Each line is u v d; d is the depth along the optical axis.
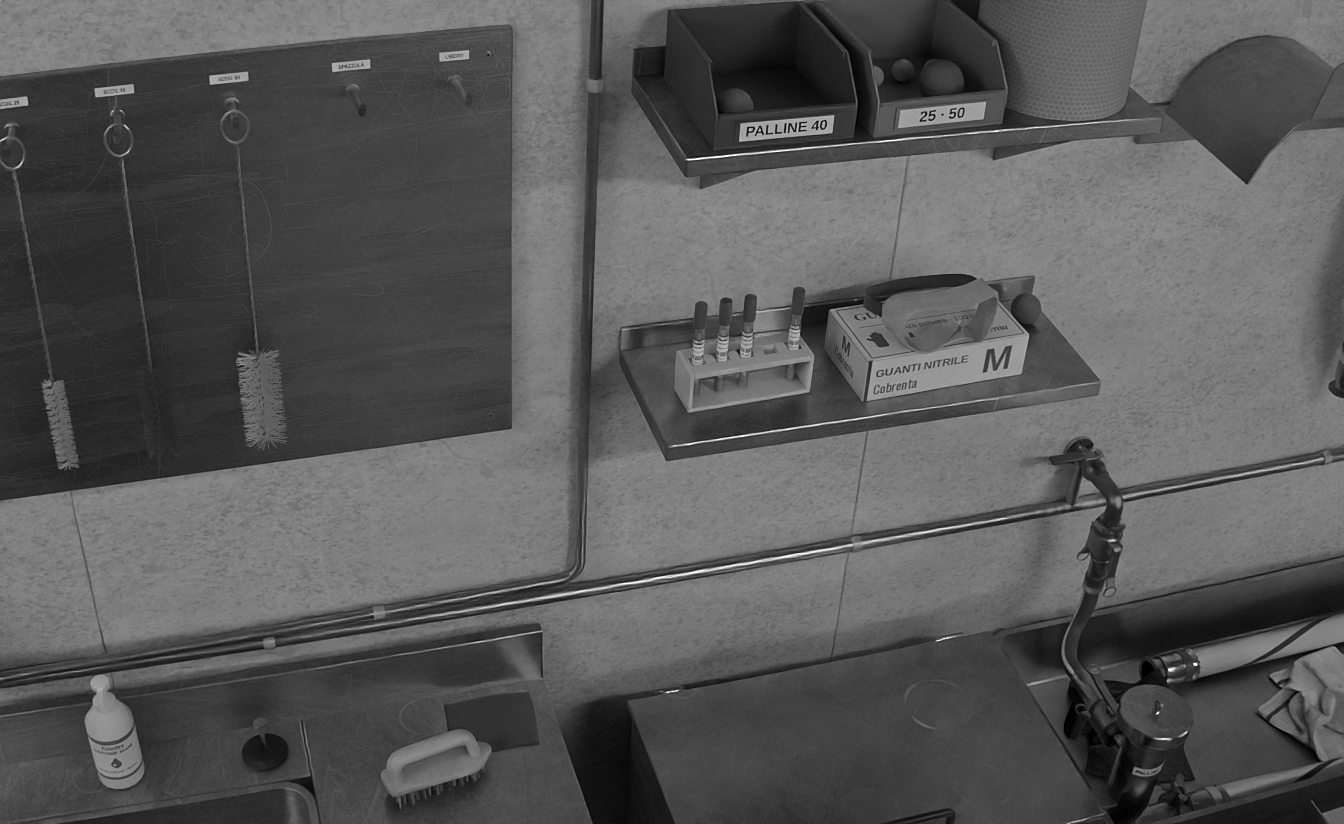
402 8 1.855
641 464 2.359
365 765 2.330
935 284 2.264
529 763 2.354
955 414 2.178
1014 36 1.931
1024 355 2.210
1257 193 2.419
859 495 2.528
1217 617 2.933
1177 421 2.655
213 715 2.337
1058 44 1.908
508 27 1.895
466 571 2.376
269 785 2.289
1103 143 2.275
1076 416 2.574
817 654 2.713
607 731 2.668
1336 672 2.906
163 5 1.764
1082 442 2.601
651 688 2.639
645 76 1.991
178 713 2.315
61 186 1.830
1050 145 2.076
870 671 2.580
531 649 2.450
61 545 2.135
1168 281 2.466
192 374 2.029
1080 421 2.583
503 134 1.971
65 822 2.204
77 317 1.933
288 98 1.858
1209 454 2.728
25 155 1.737
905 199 2.228
